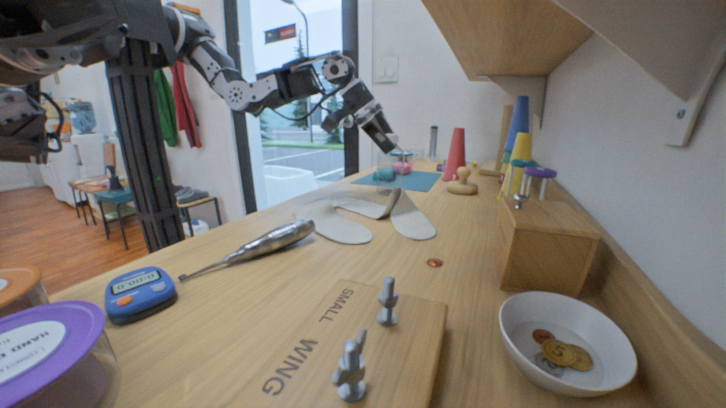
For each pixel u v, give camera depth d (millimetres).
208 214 2232
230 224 424
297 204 526
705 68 136
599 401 131
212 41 524
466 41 478
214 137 1878
